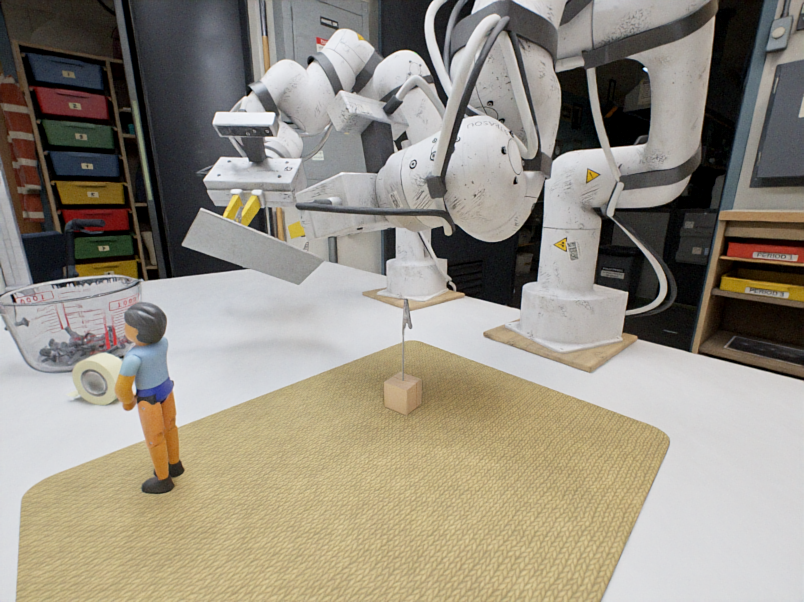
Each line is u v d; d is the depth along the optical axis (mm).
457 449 327
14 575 222
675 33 324
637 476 294
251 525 251
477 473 298
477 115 300
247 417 377
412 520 255
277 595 207
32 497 276
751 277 1532
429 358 516
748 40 3883
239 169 568
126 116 2313
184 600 204
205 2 1370
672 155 405
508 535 243
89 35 2093
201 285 984
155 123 1455
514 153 281
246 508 265
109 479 293
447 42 320
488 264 2303
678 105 367
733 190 1552
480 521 254
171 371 487
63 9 2167
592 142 6484
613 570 220
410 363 500
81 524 252
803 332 1455
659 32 329
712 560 230
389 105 351
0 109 2137
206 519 256
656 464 308
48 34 1985
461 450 326
